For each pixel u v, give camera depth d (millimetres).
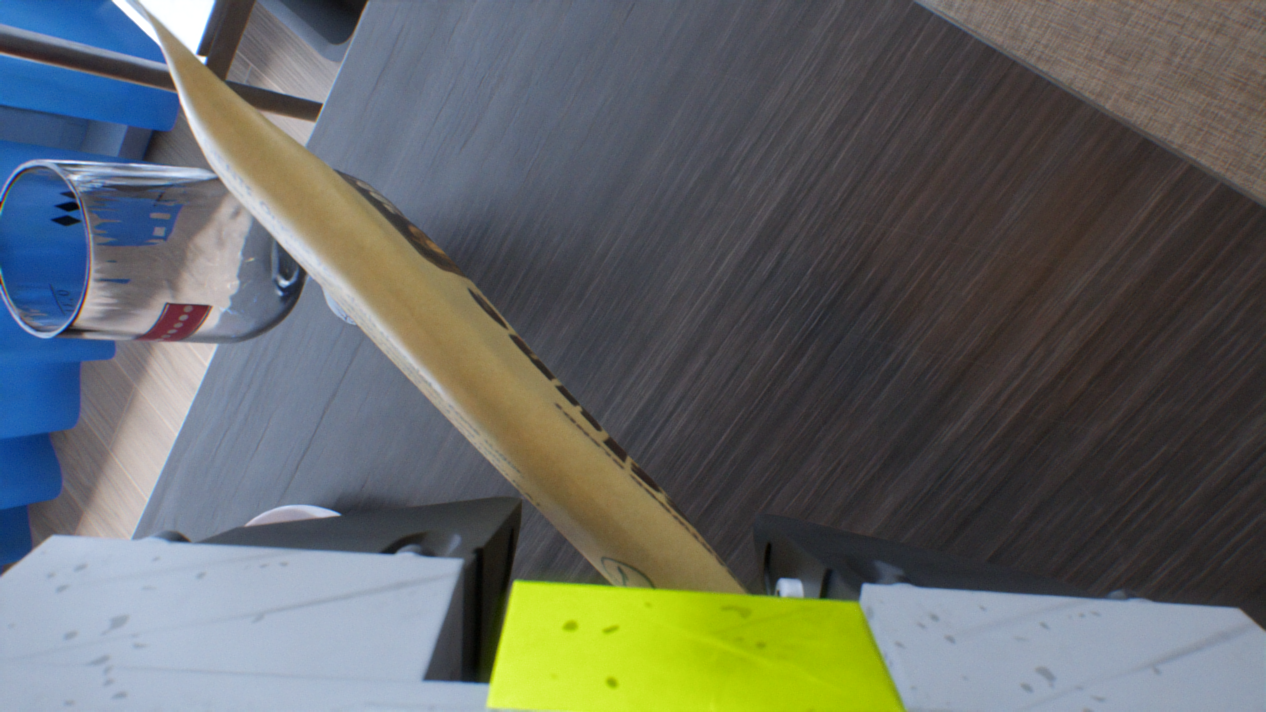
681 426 377
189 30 883
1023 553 314
